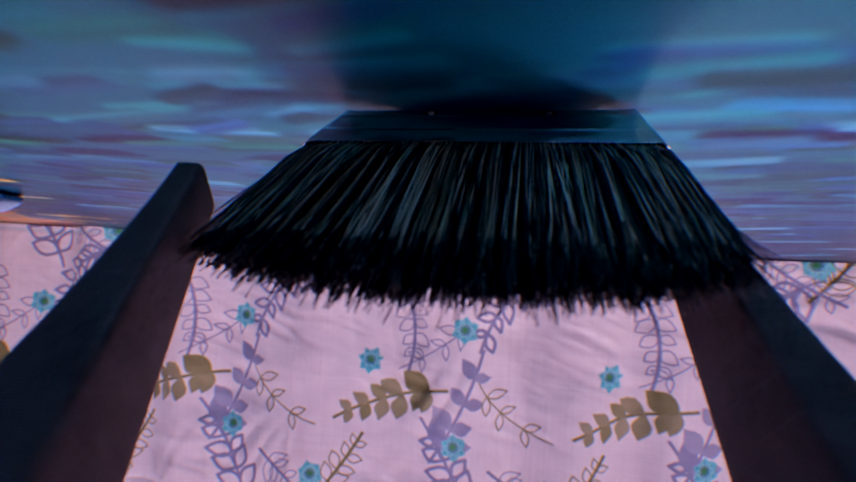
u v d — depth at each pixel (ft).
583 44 0.291
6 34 0.321
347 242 0.229
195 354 1.664
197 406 1.659
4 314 1.749
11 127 0.536
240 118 0.461
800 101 0.352
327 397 1.587
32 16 0.296
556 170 0.280
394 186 0.281
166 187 0.245
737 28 0.265
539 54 0.306
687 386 1.459
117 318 0.191
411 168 0.294
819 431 0.178
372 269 0.217
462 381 1.547
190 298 1.668
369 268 0.209
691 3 0.245
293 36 0.301
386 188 0.275
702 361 0.243
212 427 1.670
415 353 1.592
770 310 0.216
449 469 1.547
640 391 1.511
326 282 0.216
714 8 0.248
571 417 1.487
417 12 0.267
